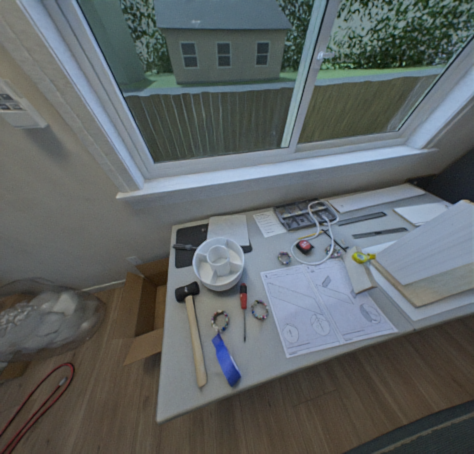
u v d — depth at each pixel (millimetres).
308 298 605
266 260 725
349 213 938
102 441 827
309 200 1003
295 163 865
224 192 826
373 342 520
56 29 410
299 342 514
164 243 1061
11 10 341
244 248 768
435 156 1057
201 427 844
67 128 495
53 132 495
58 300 975
